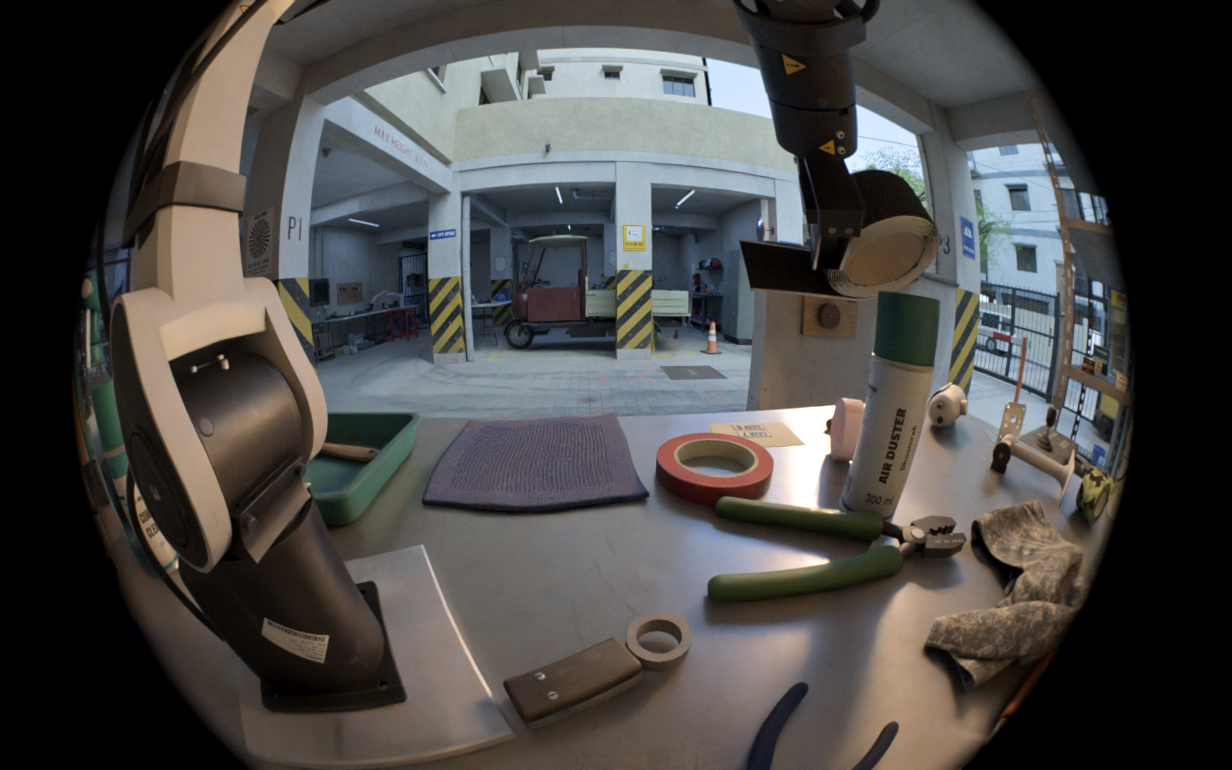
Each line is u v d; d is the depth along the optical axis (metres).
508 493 0.295
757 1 0.102
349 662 0.089
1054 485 0.139
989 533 0.140
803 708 0.093
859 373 1.618
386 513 0.255
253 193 1.171
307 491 0.105
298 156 1.233
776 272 0.278
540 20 1.111
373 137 2.109
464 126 3.868
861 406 0.309
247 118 0.890
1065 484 0.107
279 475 0.085
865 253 0.267
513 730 0.091
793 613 0.158
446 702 0.098
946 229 1.491
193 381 0.056
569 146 4.052
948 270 1.563
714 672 0.129
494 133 3.935
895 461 0.202
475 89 4.256
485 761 0.076
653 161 4.149
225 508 0.053
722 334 7.332
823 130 0.137
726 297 6.392
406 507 0.268
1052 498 0.125
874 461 0.215
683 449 0.356
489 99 5.328
